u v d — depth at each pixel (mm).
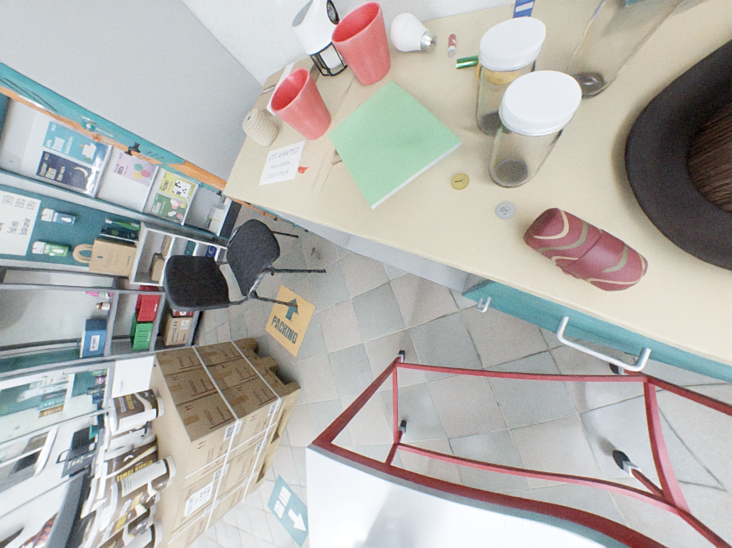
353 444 1139
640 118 148
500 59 143
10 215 991
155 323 1736
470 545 207
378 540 261
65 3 309
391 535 254
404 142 283
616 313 157
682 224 137
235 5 382
